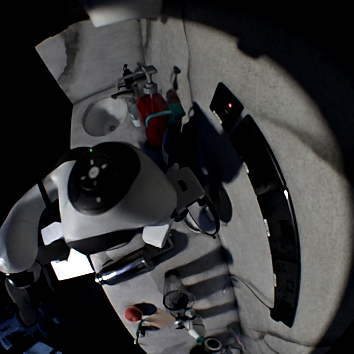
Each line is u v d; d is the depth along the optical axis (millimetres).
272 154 162
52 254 538
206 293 493
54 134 859
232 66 140
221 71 173
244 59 108
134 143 619
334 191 64
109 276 415
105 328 1179
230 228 414
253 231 283
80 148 171
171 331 447
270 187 186
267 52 63
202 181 545
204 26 103
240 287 410
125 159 97
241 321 417
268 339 164
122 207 93
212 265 519
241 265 381
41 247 489
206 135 368
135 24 276
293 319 99
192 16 93
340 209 55
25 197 153
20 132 568
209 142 368
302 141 99
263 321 226
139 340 428
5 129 461
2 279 379
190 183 224
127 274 412
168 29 190
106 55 442
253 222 276
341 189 52
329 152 61
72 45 259
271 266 220
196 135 435
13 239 120
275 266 196
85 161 100
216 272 512
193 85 295
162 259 526
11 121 415
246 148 217
